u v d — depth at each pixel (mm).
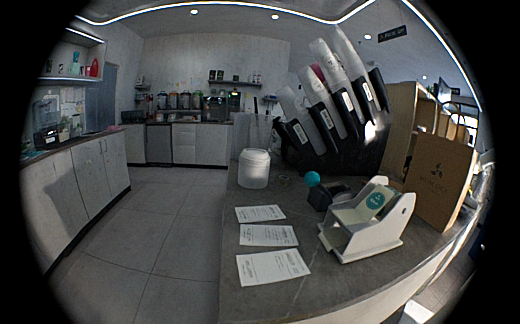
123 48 1899
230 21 2225
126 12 1042
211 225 1620
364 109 590
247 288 184
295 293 179
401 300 365
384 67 2767
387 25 1294
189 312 739
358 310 227
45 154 523
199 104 3045
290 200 427
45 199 528
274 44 2939
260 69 3127
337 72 504
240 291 178
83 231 974
